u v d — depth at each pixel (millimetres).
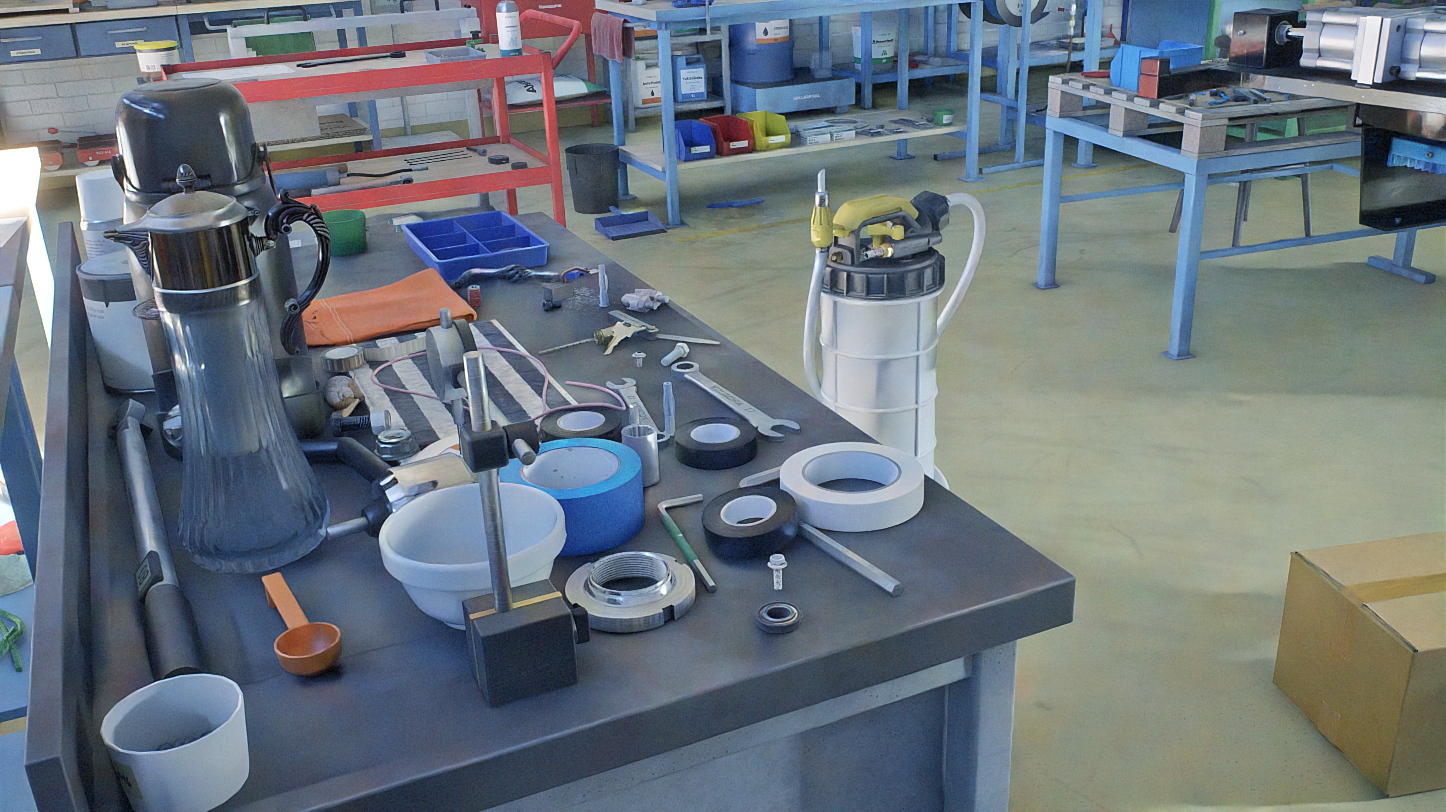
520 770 796
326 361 1389
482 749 788
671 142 5307
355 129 6591
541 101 7126
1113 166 6152
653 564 960
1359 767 2076
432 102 7327
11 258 1984
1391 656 1967
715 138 5582
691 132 5694
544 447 1077
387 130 7272
